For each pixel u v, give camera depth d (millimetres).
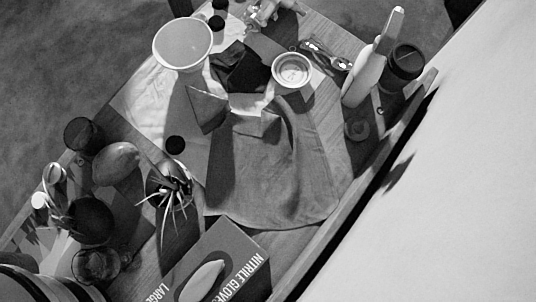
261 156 663
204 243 554
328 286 435
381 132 683
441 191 311
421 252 263
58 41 1751
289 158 659
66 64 1704
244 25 753
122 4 1822
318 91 707
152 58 726
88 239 537
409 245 296
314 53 734
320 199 641
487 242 184
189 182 592
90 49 1731
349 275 392
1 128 1588
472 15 760
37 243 600
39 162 1537
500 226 181
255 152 665
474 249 193
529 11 352
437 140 433
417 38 1775
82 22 1788
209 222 627
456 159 326
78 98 1642
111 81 1671
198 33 688
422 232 289
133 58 1711
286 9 722
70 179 642
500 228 180
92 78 1677
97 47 1734
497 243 173
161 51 667
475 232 205
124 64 1701
